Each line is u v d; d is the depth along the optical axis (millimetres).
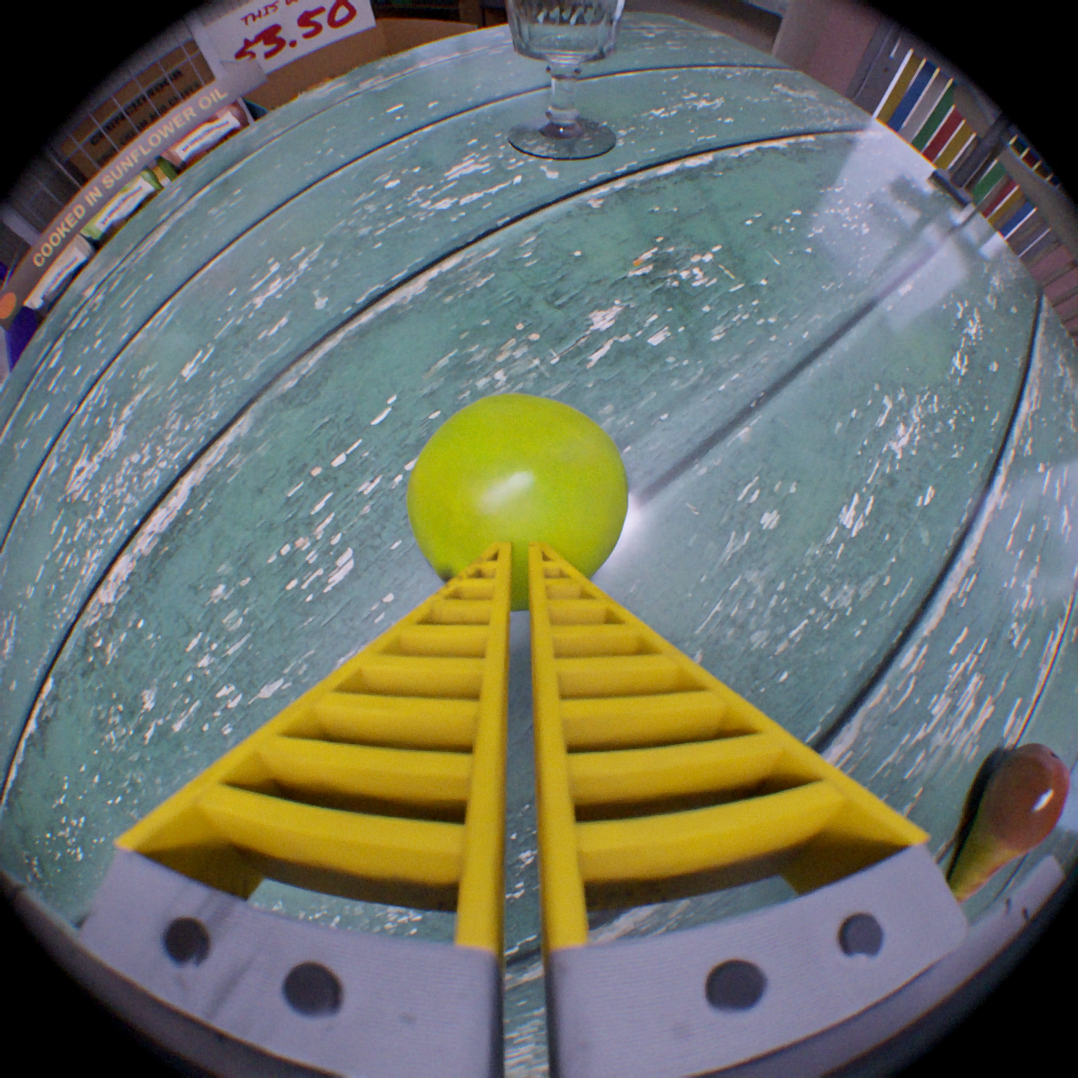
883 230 202
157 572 171
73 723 157
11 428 198
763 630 163
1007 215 214
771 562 167
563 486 107
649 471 173
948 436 175
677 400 178
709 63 249
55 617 168
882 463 173
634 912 145
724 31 782
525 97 225
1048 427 177
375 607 167
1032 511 167
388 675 54
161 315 199
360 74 252
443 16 1434
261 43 438
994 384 182
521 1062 125
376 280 192
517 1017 133
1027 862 121
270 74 571
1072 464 172
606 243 193
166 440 182
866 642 160
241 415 182
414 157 211
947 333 187
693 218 197
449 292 189
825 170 212
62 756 153
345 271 194
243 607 168
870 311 187
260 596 169
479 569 87
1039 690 148
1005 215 217
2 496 186
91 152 283
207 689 162
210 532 173
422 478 114
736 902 143
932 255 200
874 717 155
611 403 178
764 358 181
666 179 203
